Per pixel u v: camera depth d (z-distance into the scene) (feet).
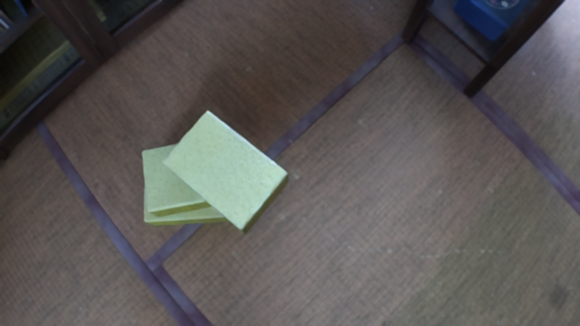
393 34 3.103
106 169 2.746
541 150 2.837
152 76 2.964
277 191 2.182
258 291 2.530
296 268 2.576
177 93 2.922
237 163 2.097
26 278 2.505
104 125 2.844
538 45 3.133
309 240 2.630
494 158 2.813
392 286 2.547
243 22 3.112
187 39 3.062
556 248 2.620
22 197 2.674
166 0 2.873
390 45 3.067
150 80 2.954
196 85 2.942
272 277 2.557
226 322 2.468
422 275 2.569
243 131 2.841
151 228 2.633
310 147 2.813
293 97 2.922
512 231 2.657
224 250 2.602
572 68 3.080
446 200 2.717
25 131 2.661
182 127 2.844
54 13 2.136
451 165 2.792
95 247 2.586
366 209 2.694
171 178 2.289
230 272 2.562
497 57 2.387
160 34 3.078
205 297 2.511
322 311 2.498
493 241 2.636
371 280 2.558
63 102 2.899
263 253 2.601
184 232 2.627
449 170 2.781
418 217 2.681
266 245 2.616
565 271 2.570
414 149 2.821
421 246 2.625
